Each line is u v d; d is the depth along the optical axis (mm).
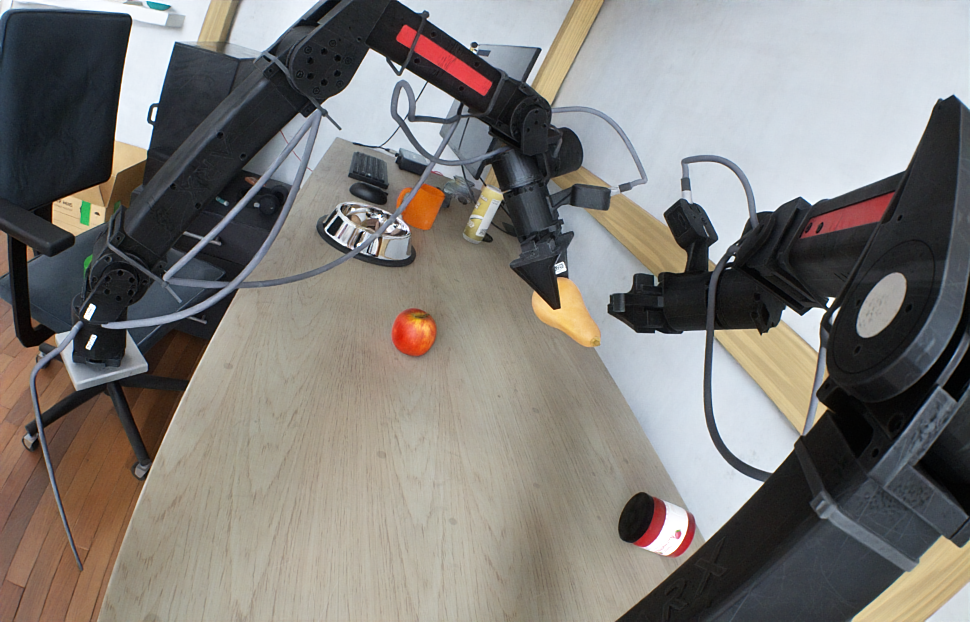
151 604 263
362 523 422
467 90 452
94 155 913
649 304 445
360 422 536
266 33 1527
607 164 1263
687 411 776
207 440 413
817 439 138
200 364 489
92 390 1017
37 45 585
